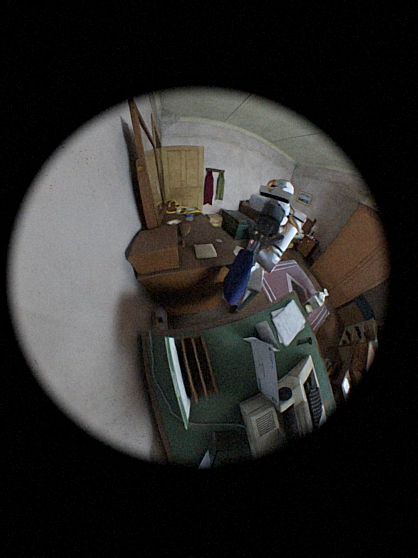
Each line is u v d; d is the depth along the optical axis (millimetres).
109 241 215
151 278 370
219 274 471
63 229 57
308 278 1337
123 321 239
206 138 693
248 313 341
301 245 1733
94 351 92
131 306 316
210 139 713
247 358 235
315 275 1337
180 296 567
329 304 888
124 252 313
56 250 50
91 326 112
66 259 73
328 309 831
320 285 1201
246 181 1589
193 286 508
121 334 206
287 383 112
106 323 162
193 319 984
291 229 402
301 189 1145
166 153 820
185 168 1176
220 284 551
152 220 402
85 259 124
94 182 88
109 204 179
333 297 830
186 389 143
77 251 99
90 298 130
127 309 283
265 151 783
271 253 513
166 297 545
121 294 267
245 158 1052
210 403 138
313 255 1586
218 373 210
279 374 167
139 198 411
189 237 529
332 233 843
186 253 440
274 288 1205
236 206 2235
